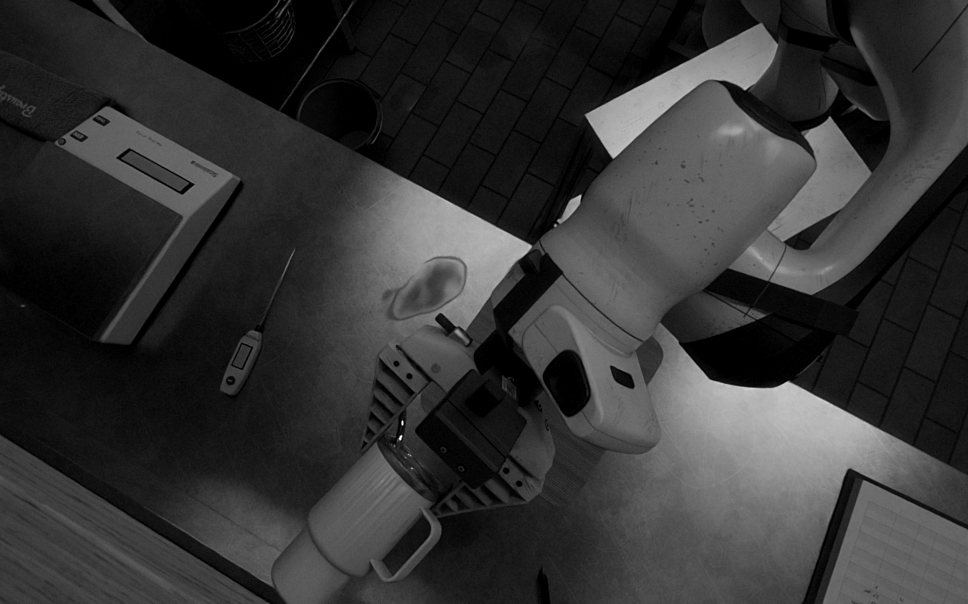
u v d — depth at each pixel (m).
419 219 0.748
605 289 0.248
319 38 1.615
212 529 0.628
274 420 0.695
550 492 0.676
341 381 0.705
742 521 0.673
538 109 1.762
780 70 0.701
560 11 1.832
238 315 0.721
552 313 0.254
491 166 1.725
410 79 1.780
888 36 0.283
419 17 1.825
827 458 0.689
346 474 0.339
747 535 0.670
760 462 0.687
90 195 0.674
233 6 1.630
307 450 0.688
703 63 0.985
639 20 1.826
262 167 0.762
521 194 1.704
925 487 0.682
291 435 0.691
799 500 0.679
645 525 0.672
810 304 0.279
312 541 0.319
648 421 0.253
